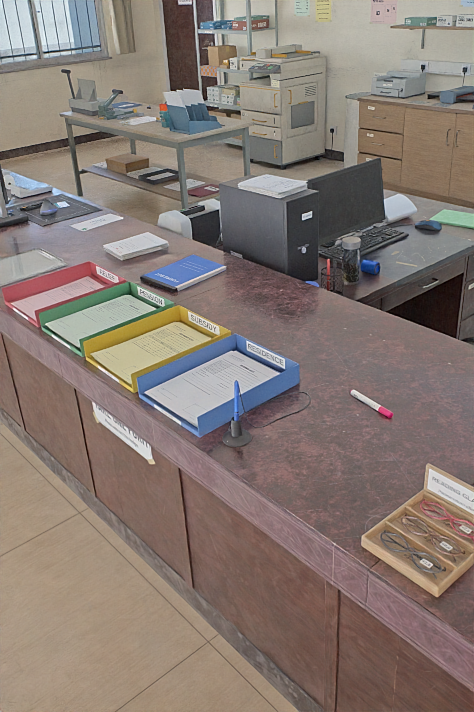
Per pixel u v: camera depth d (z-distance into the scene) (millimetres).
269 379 1697
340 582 1307
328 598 1573
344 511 1357
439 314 3183
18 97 7933
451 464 1466
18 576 2389
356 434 1577
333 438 1568
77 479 2679
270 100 6699
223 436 1587
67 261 2641
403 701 1500
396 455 1502
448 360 1846
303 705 1866
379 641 1488
